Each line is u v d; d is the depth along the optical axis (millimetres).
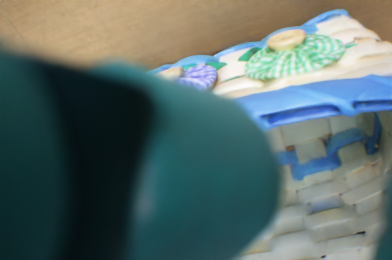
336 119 296
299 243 272
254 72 184
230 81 192
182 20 247
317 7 244
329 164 296
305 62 170
